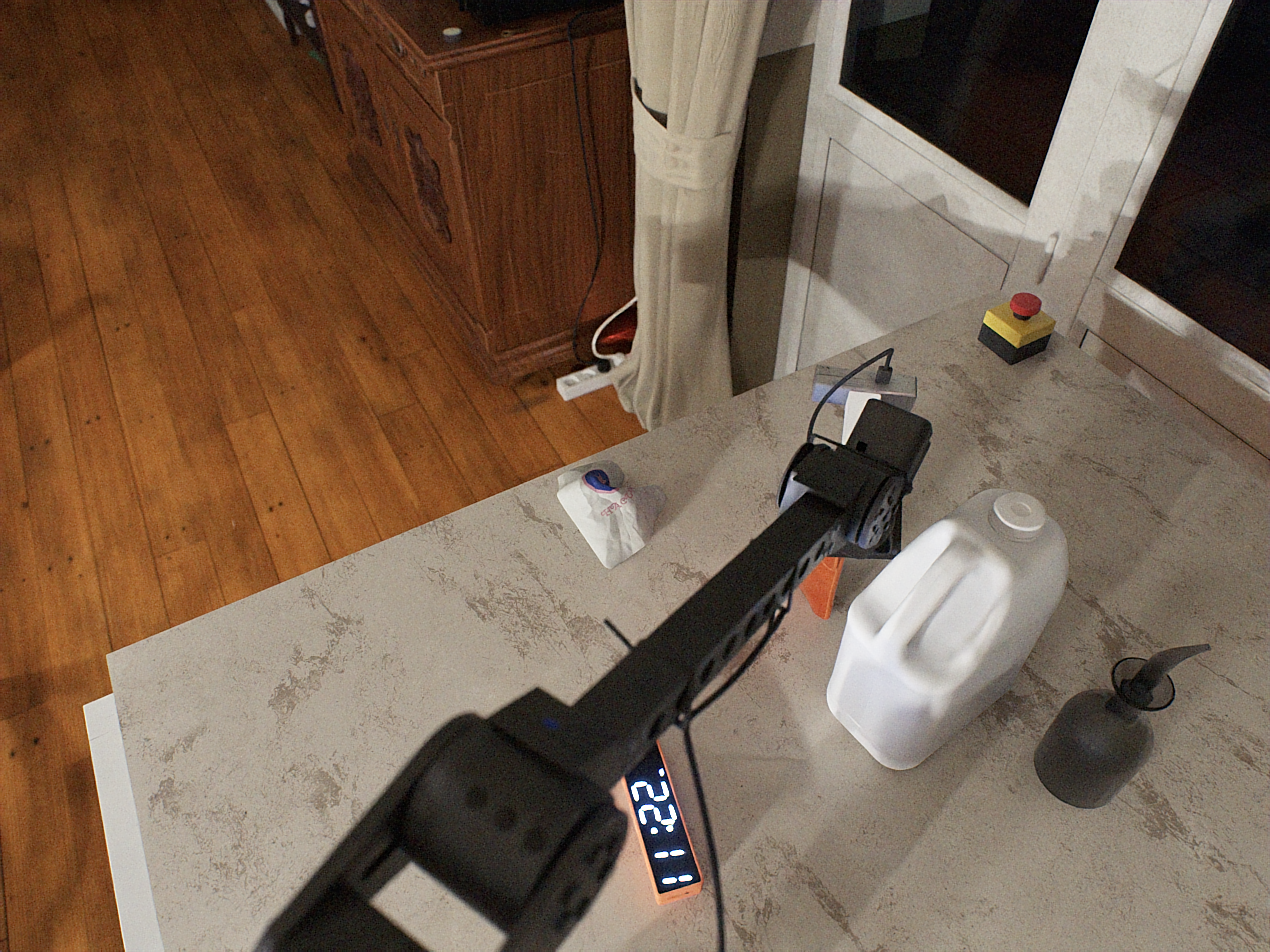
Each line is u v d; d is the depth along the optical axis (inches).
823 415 48.59
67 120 145.99
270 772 35.77
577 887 13.97
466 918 32.10
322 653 39.30
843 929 31.70
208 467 95.22
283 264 119.08
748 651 39.10
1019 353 50.51
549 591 41.29
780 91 75.23
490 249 89.30
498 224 87.87
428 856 14.40
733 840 33.79
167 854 33.71
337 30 110.36
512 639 39.65
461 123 79.35
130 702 37.87
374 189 122.27
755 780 35.30
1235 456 54.37
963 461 46.25
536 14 76.59
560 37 76.77
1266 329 108.04
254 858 33.58
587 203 91.08
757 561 22.38
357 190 130.89
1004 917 31.90
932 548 31.09
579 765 14.98
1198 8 46.00
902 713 32.01
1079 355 51.52
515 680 38.32
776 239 86.43
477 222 86.60
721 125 68.86
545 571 42.04
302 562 86.86
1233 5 45.43
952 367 50.99
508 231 88.71
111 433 98.75
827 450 27.35
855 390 32.30
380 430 98.52
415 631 39.98
